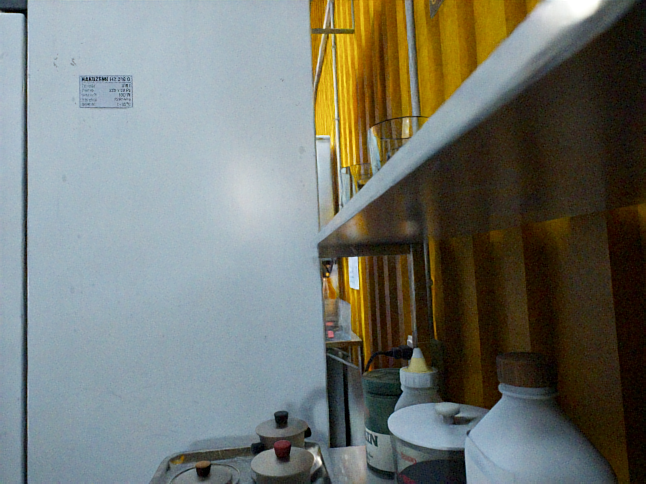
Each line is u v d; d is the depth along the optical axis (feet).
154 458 2.558
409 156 0.486
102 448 2.536
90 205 2.629
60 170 2.628
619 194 0.775
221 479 1.892
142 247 2.639
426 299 2.295
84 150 2.649
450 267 2.353
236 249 2.689
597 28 0.204
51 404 2.528
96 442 2.536
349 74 5.077
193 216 2.680
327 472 1.903
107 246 2.621
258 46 2.795
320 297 2.715
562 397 1.477
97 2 2.721
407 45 2.867
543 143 0.403
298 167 2.762
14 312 2.552
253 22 2.803
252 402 2.632
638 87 0.277
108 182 2.648
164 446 2.568
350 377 5.979
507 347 1.831
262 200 2.726
